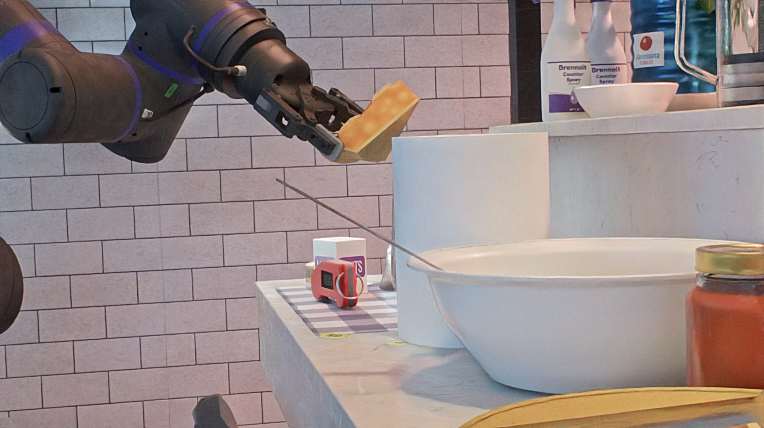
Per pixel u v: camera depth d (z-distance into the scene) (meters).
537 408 0.673
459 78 2.841
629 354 0.826
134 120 1.265
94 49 2.669
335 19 2.774
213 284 2.750
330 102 1.242
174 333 2.739
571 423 0.544
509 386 0.911
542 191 1.110
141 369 2.728
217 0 1.253
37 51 1.170
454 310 0.883
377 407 0.854
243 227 2.757
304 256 2.789
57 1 2.648
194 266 2.739
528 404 0.676
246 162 2.750
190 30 1.243
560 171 1.488
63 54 1.191
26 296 2.668
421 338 1.106
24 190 2.656
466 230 1.076
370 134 1.178
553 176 1.516
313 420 1.083
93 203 2.687
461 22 2.834
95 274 2.697
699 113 1.064
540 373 0.858
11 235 2.655
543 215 1.112
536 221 1.101
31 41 1.217
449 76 2.835
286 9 2.750
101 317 2.704
